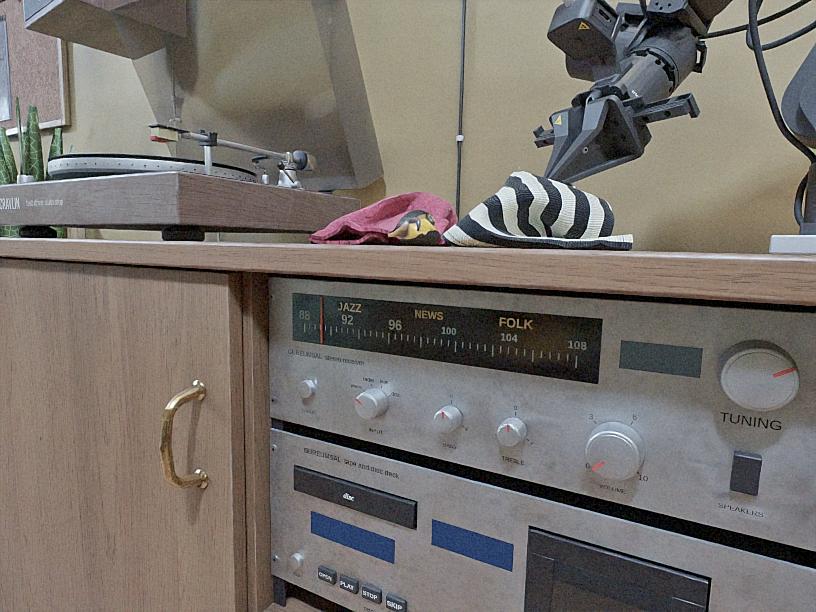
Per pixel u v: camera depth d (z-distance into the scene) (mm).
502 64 811
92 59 1343
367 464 479
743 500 330
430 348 433
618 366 361
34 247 640
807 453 311
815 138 392
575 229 402
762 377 300
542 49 779
